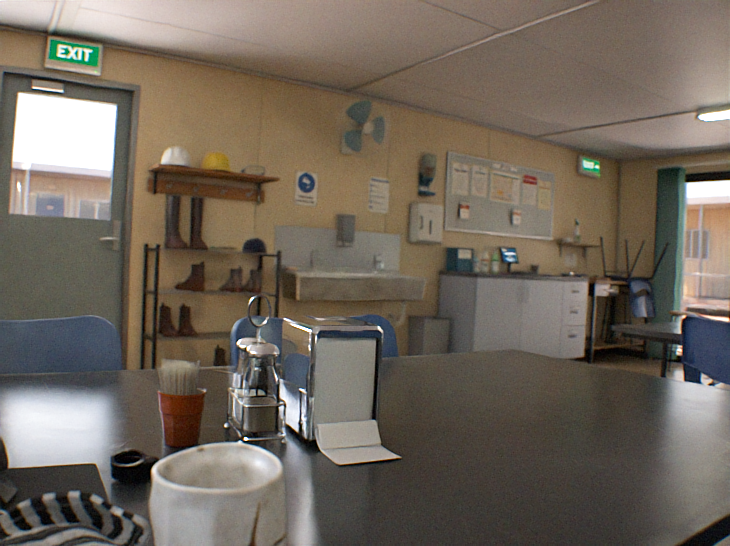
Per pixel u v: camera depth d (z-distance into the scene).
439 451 0.702
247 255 4.412
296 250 4.628
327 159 4.752
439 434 0.775
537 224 6.130
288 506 0.521
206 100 4.190
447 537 0.472
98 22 3.414
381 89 4.706
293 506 0.522
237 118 4.325
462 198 5.539
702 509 0.524
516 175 5.930
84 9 3.201
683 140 5.643
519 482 0.604
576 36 3.319
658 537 0.468
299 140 4.610
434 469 0.638
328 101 4.736
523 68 3.969
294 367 0.744
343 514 0.510
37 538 0.341
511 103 4.871
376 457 0.666
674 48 3.324
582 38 3.340
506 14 3.106
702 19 2.871
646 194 6.631
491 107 5.044
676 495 0.563
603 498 0.559
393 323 4.989
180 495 0.332
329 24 3.403
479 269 5.708
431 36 3.508
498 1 2.951
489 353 1.527
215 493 0.330
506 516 0.517
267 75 4.415
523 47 3.575
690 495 0.561
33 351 1.080
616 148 6.313
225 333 4.339
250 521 0.340
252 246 4.154
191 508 0.332
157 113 4.003
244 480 0.405
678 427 0.829
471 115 5.367
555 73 4.016
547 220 6.216
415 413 0.881
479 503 0.546
